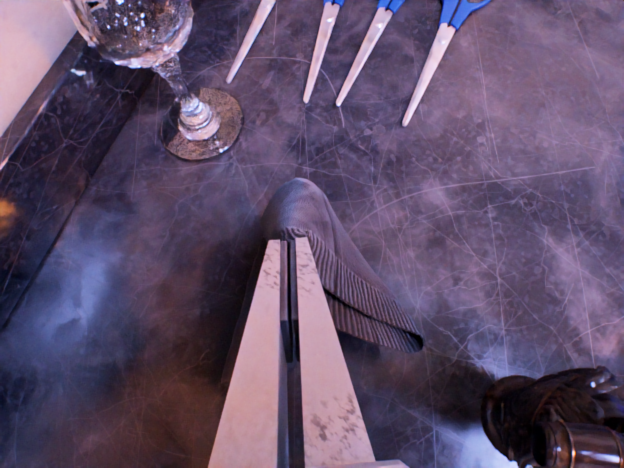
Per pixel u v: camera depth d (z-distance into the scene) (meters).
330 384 0.080
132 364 0.254
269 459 0.068
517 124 0.286
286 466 0.085
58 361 0.259
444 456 0.221
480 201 0.269
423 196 0.274
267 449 0.069
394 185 0.279
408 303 0.251
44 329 0.268
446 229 0.265
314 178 0.287
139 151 0.309
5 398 0.254
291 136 0.300
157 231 0.284
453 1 0.325
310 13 0.340
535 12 0.319
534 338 0.237
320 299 0.100
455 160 0.281
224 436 0.072
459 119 0.292
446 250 0.260
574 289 0.244
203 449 0.234
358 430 0.071
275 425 0.073
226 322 0.258
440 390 0.233
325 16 0.333
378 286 0.166
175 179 0.297
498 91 0.297
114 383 0.251
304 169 0.290
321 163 0.290
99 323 0.266
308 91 0.308
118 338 0.261
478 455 0.219
